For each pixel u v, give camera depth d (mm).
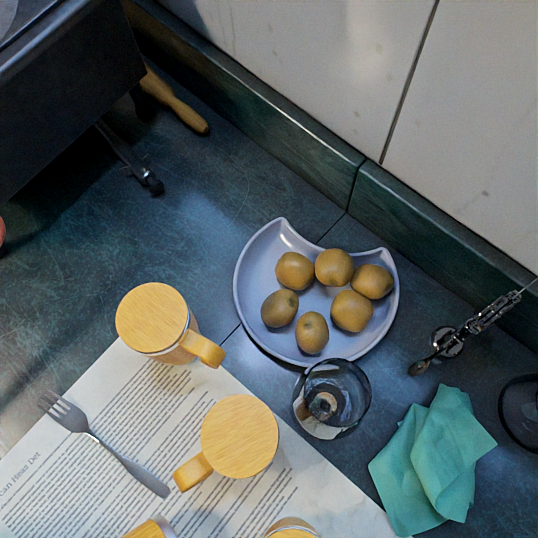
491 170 431
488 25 335
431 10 359
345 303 558
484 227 497
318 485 538
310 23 458
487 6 326
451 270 567
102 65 560
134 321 466
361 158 551
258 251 625
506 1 316
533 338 553
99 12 516
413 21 375
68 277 633
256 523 528
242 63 597
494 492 531
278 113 583
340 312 560
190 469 435
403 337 590
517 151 396
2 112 496
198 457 440
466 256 524
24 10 492
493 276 516
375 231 629
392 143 500
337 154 556
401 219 561
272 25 501
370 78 454
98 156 694
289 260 573
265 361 586
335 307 564
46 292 627
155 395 577
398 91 440
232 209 658
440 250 551
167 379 583
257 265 621
